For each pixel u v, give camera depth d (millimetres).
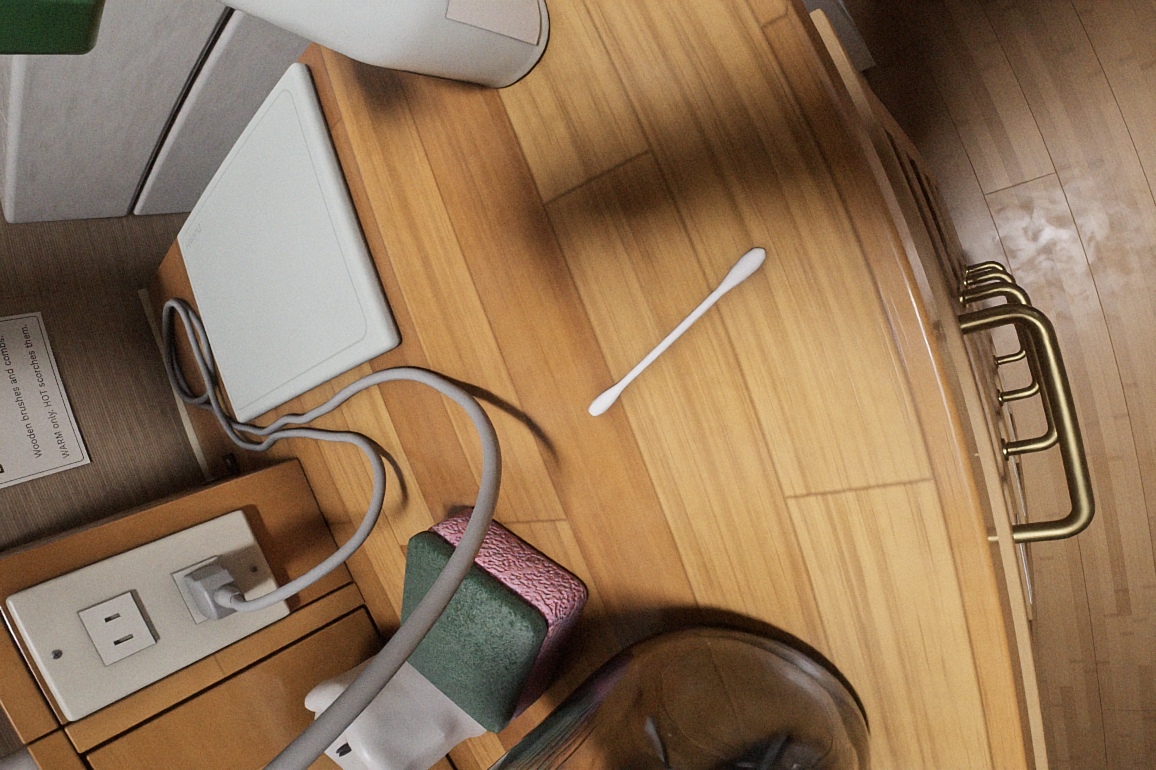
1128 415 630
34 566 209
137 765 213
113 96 264
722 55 129
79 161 306
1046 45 576
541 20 150
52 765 189
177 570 250
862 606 146
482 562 204
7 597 196
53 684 197
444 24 127
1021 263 669
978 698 131
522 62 156
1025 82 603
